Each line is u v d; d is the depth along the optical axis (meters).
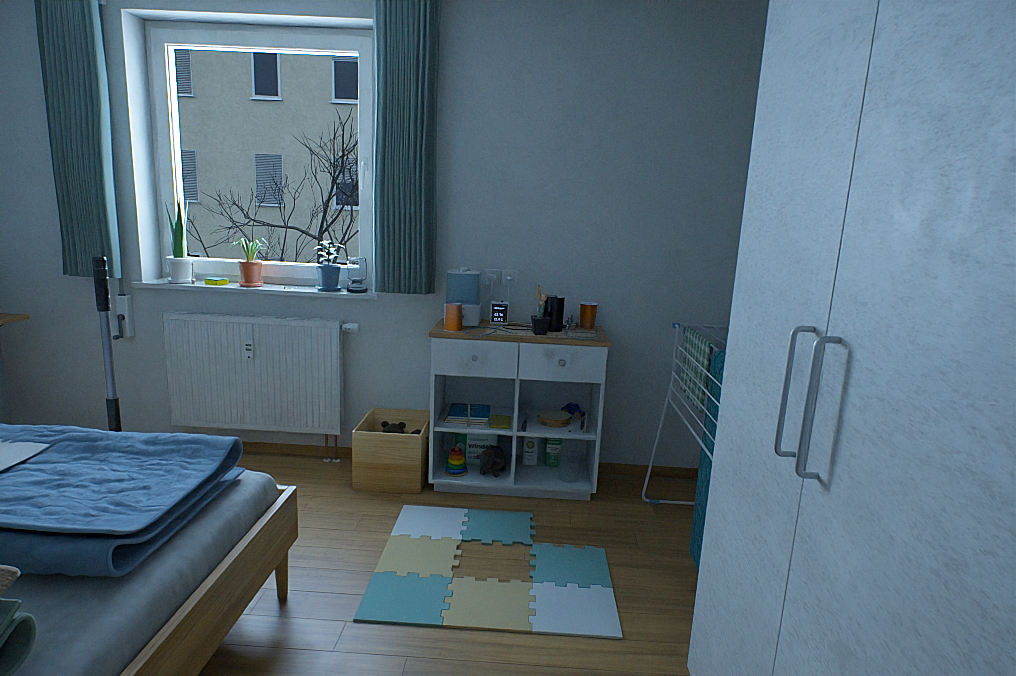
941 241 0.756
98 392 3.246
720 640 1.477
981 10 0.708
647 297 3.035
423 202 2.838
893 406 0.836
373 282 3.070
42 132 2.977
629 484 3.103
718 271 2.995
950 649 0.702
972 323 0.696
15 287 3.144
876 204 0.904
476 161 2.930
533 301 3.060
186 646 1.405
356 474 2.877
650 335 3.073
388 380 3.173
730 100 2.832
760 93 1.408
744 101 2.831
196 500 1.626
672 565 2.398
